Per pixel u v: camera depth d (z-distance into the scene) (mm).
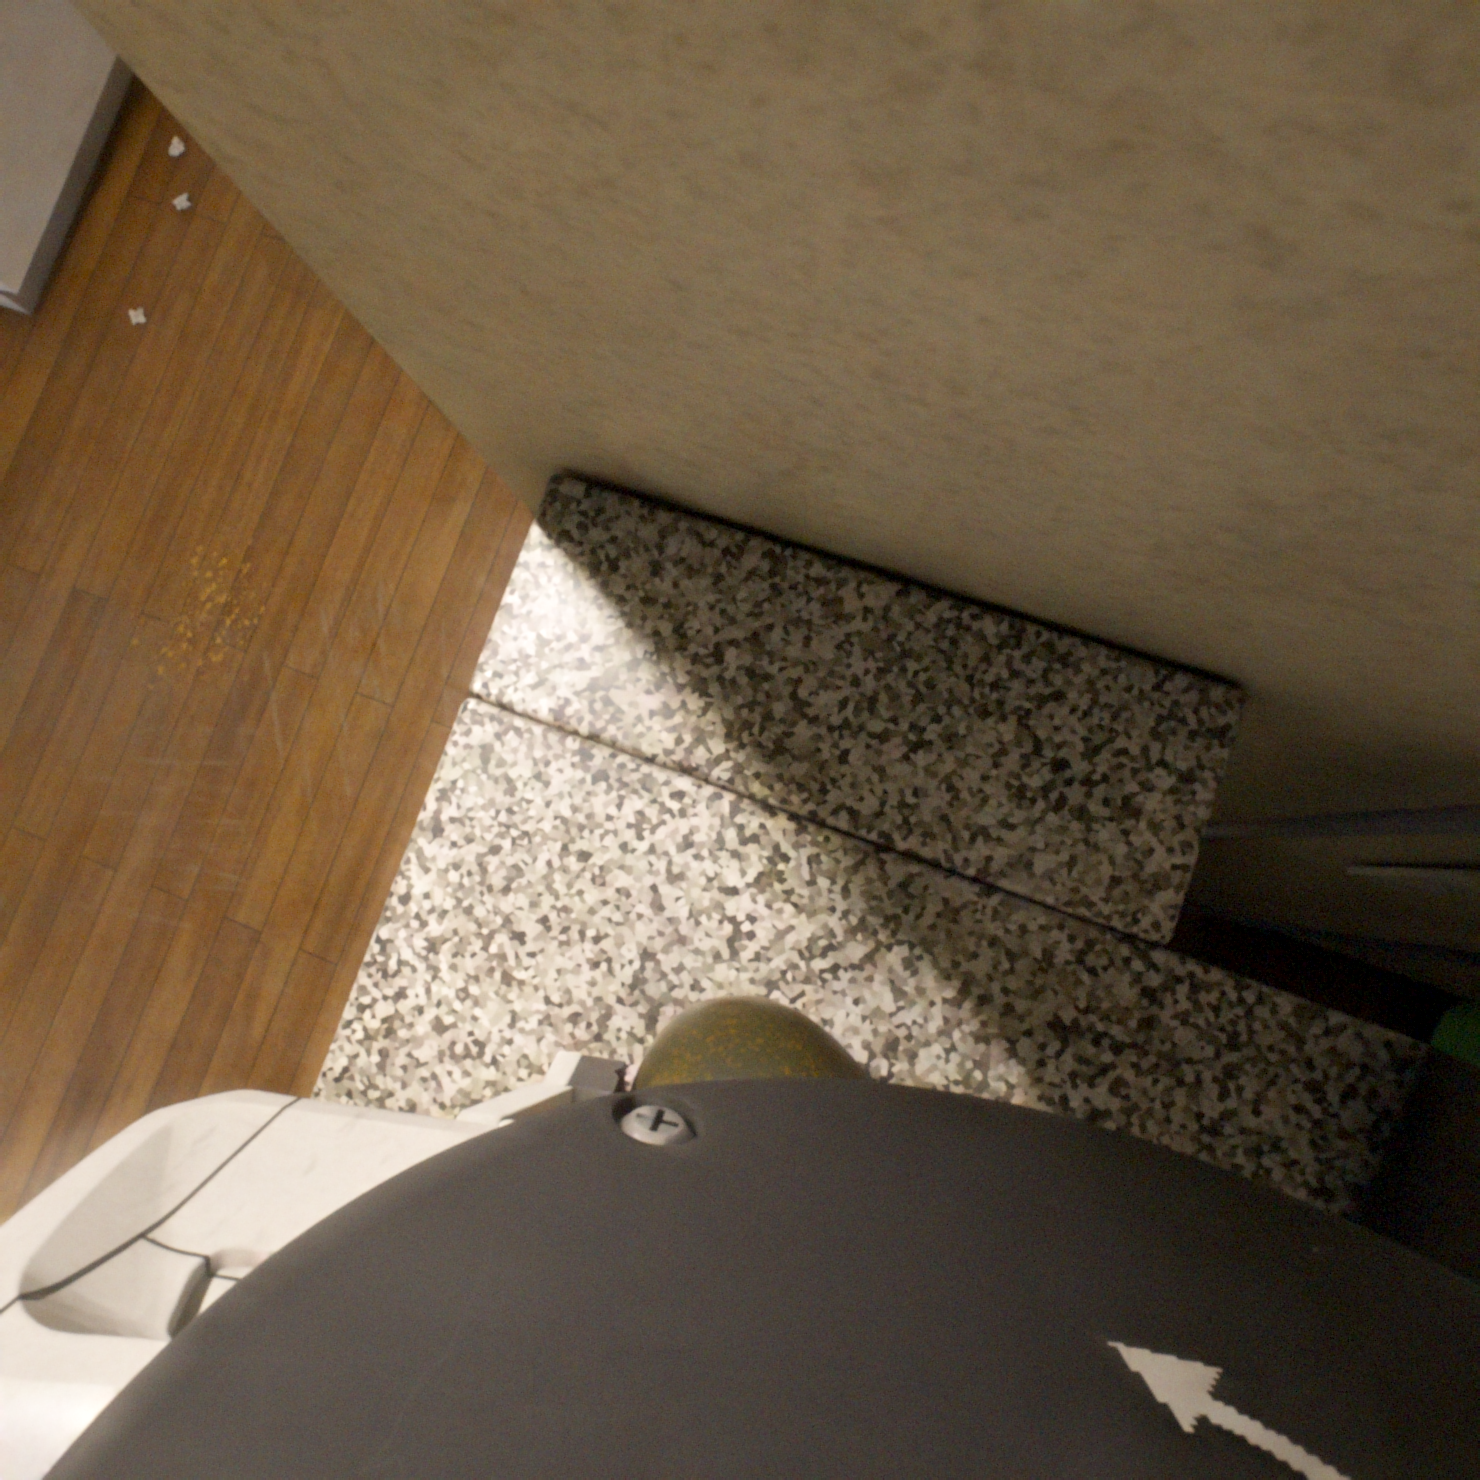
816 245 132
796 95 107
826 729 258
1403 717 231
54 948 1277
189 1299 118
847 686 259
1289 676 232
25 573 1355
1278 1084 232
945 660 256
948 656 256
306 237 189
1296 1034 233
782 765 258
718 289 153
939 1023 245
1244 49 83
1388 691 218
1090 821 246
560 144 130
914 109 102
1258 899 751
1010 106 98
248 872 1254
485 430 272
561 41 112
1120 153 98
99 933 1271
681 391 197
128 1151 136
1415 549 154
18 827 1306
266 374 1345
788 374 173
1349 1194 228
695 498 264
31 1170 1241
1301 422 132
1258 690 251
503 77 121
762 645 263
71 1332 102
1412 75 81
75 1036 1257
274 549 1309
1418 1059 229
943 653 256
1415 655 194
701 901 257
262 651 1292
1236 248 105
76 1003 1263
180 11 133
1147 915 241
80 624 1334
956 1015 244
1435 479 134
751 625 264
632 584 270
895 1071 245
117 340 1384
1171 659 252
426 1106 259
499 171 142
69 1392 92
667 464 245
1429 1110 211
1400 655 196
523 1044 258
